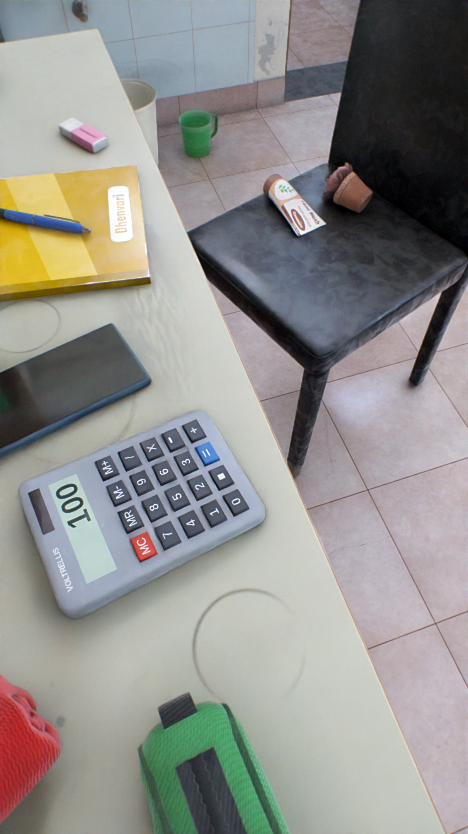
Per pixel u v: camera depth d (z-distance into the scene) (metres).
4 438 0.399
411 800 0.289
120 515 0.356
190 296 0.489
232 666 0.325
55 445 0.406
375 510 1.190
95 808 0.287
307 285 0.928
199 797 0.244
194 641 0.332
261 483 0.390
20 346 0.458
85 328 0.469
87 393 0.421
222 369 0.445
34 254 0.506
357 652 0.329
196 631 0.336
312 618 0.340
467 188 0.916
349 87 1.003
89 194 0.554
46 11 1.612
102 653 0.329
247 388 0.435
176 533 0.351
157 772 0.251
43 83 0.692
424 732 0.962
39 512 0.356
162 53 1.809
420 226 1.015
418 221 1.028
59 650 0.329
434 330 1.174
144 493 0.368
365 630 1.055
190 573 0.355
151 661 0.326
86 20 1.607
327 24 2.462
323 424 1.309
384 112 0.969
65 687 0.318
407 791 0.291
